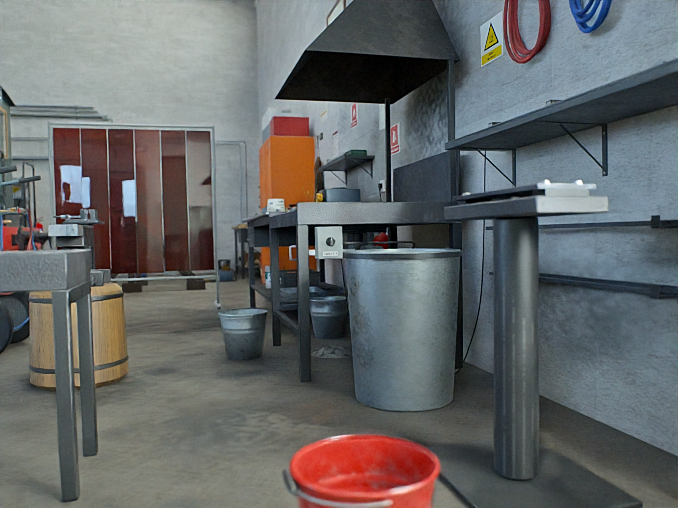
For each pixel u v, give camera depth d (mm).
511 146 2415
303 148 6275
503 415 1508
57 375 1446
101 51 10396
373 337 2190
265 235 5047
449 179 2812
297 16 7133
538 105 2308
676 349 1675
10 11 9978
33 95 10128
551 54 2213
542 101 2281
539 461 1623
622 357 1893
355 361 2305
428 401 2181
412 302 2129
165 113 10728
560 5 2148
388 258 2114
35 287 1426
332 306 3714
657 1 1700
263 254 6987
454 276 2220
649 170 1757
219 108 10983
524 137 2188
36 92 10139
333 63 3468
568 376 2173
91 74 10367
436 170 3067
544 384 2324
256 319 3138
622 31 1845
